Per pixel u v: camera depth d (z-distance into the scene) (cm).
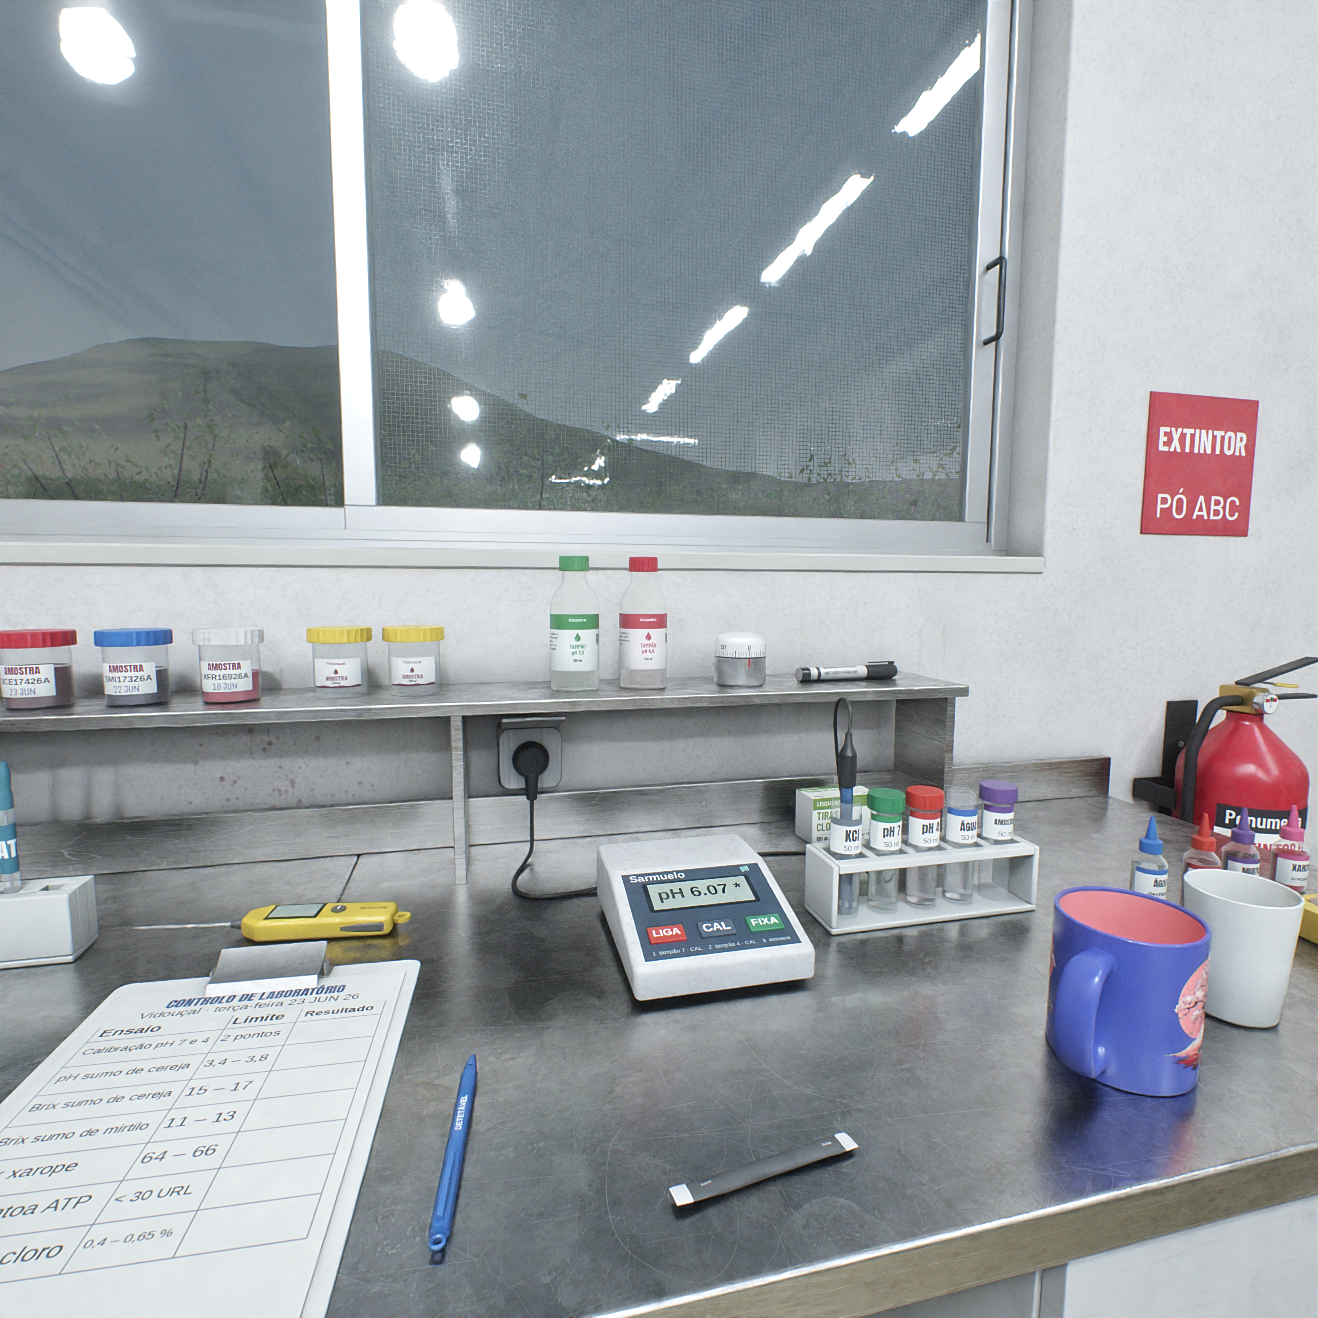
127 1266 33.2
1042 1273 41.2
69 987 56.9
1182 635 113.2
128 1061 47.5
